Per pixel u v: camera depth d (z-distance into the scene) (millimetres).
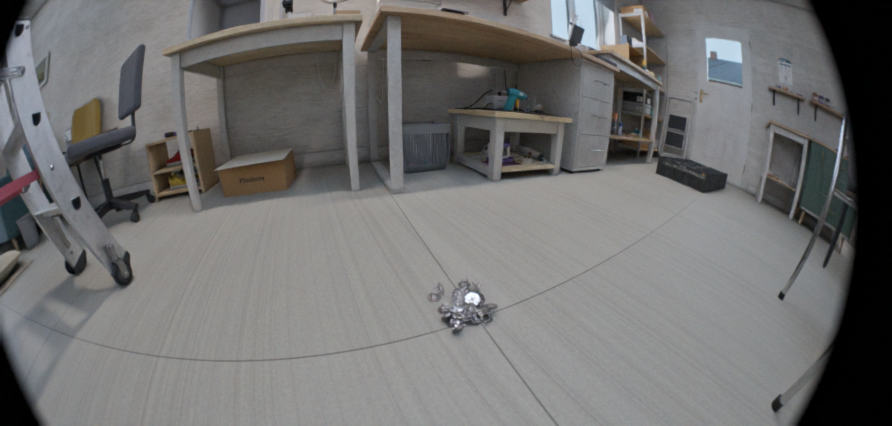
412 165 1314
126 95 649
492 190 1067
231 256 569
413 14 765
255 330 358
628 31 1989
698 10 1103
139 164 1025
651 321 322
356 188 1065
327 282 508
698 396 135
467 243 663
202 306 381
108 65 637
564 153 1385
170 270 464
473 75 1646
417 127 1239
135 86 627
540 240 661
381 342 368
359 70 1404
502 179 1226
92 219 268
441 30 964
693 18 1237
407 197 993
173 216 796
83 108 585
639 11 1567
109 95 730
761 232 454
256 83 1216
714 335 215
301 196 1017
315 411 240
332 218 813
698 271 406
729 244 468
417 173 1328
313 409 243
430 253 621
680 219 718
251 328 360
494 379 294
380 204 927
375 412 250
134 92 633
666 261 485
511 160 1293
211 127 1195
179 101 661
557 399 243
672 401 159
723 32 903
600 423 186
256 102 1258
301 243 657
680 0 1282
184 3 791
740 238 477
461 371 313
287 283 493
